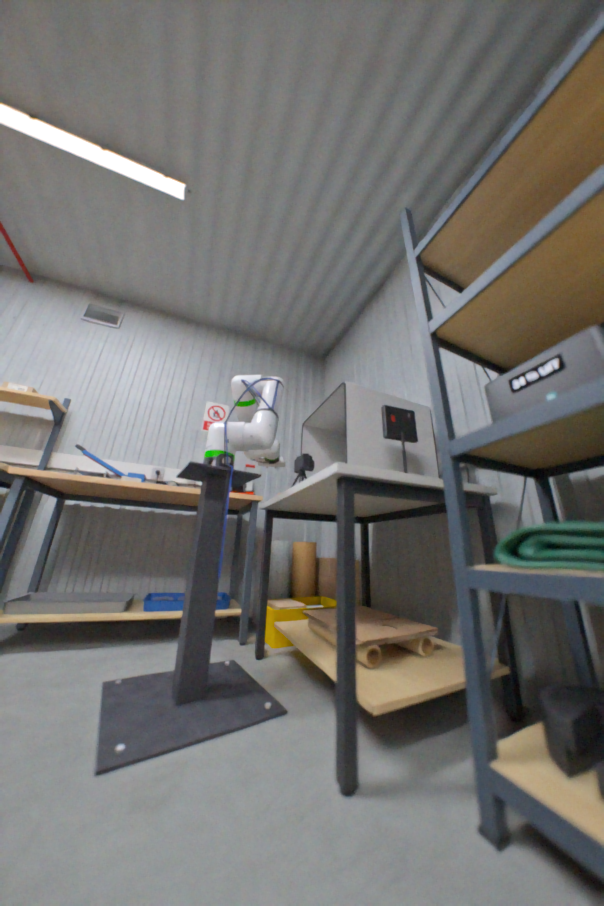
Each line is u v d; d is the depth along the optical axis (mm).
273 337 2959
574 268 661
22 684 922
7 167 1528
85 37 1102
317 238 1964
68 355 2126
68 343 2157
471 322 850
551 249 621
